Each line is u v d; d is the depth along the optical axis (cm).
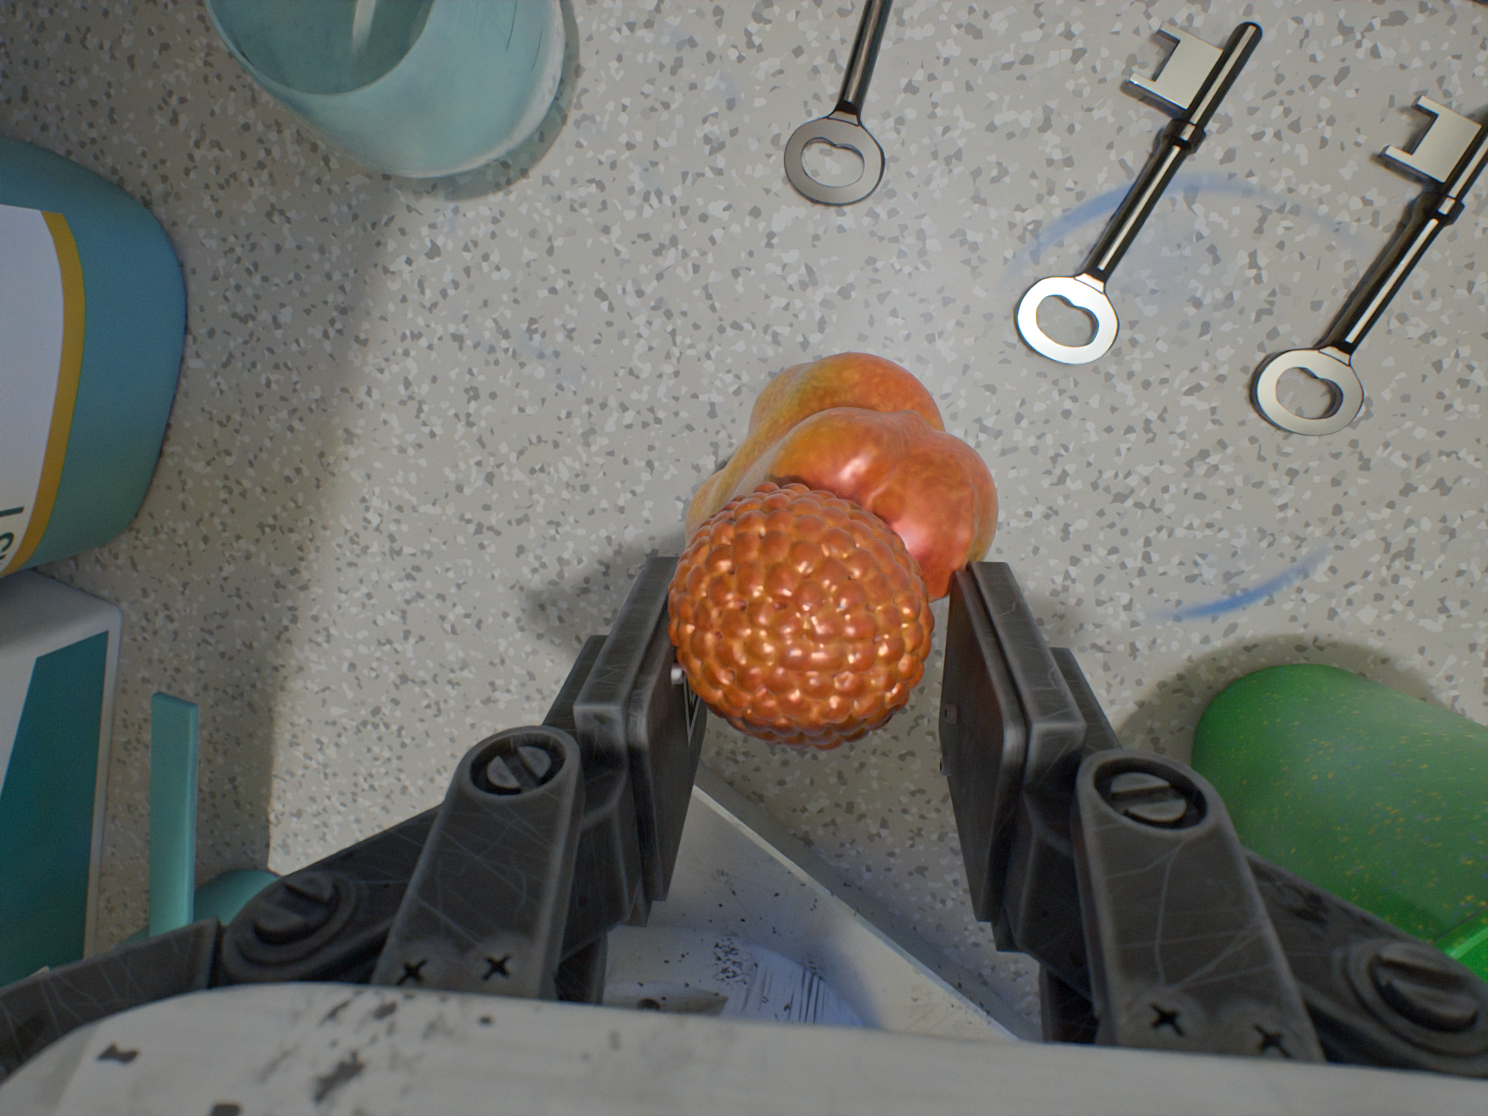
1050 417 19.0
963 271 18.4
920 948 22.5
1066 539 19.6
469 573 22.5
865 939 21.9
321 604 23.6
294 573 23.5
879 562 8.7
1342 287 17.2
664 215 19.2
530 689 23.2
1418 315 17.1
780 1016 20.5
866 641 8.3
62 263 17.7
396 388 21.4
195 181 20.8
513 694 23.4
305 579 23.5
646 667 8.7
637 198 19.2
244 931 6.3
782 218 18.8
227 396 22.3
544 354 20.5
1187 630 19.7
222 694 25.1
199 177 20.8
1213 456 18.6
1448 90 16.0
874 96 17.8
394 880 6.9
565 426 21.0
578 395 20.7
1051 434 19.1
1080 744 7.4
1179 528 19.1
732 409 20.1
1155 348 18.2
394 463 22.0
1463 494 17.9
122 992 6.1
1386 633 19.0
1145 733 20.6
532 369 20.7
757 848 21.7
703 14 17.9
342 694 24.4
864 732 9.1
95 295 18.7
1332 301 17.3
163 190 21.0
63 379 18.6
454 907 5.9
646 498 21.1
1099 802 6.7
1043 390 18.8
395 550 22.7
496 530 22.1
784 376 14.2
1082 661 20.4
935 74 17.4
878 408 12.7
